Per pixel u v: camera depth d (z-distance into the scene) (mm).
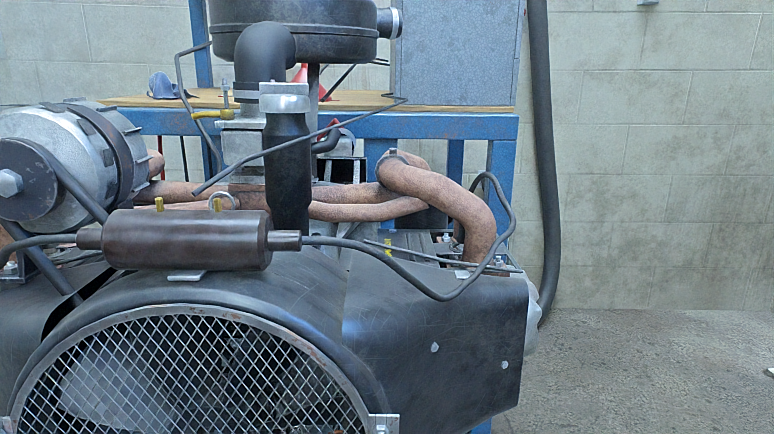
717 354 2055
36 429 438
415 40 1018
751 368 1966
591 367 1946
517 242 2311
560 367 1942
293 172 545
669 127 2162
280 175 544
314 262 486
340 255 647
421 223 781
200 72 1575
